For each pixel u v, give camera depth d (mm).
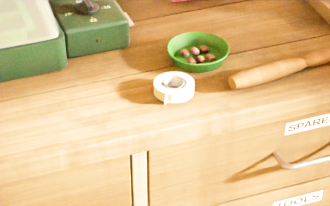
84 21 1202
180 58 1223
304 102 1167
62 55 1180
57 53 1172
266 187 1333
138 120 1117
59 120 1115
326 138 1296
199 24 1301
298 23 1306
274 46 1257
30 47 1148
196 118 1121
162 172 1214
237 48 1251
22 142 1079
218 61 1186
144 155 1173
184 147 1191
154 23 1302
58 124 1108
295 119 1235
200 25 1299
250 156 1260
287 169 1253
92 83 1179
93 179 1171
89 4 1205
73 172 1146
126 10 1330
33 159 1058
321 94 1168
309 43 1264
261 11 1332
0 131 1096
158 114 1127
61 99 1150
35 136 1089
